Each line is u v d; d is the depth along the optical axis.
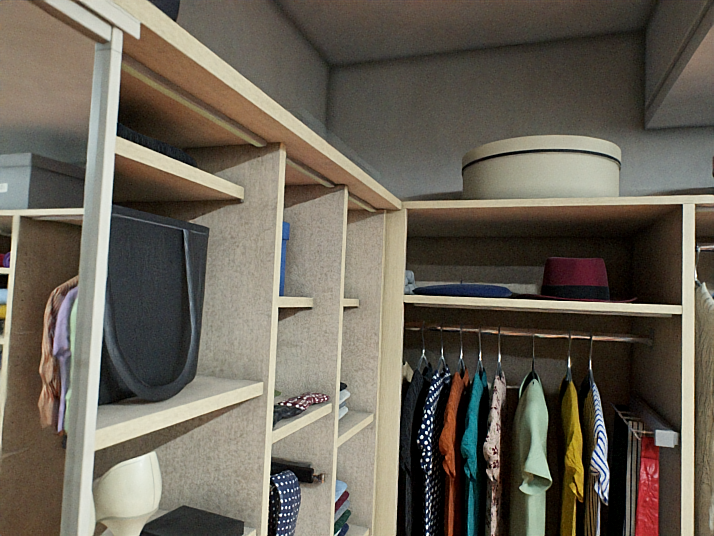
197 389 0.667
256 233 0.768
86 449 0.396
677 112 1.524
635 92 1.703
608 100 1.728
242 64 1.456
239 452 0.752
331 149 0.850
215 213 0.793
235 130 0.690
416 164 1.926
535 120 1.799
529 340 1.748
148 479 0.560
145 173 0.628
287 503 0.920
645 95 1.678
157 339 0.618
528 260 1.766
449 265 1.851
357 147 2.007
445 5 1.608
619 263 1.675
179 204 0.816
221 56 1.358
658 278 1.310
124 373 0.527
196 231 0.699
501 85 1.845
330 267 1.028
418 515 1.461
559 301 1.178
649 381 1.384
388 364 1.294
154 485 0.565
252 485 0.742
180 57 0.500
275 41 1.637
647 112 1.643
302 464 1.009
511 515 1.364
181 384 0.605
